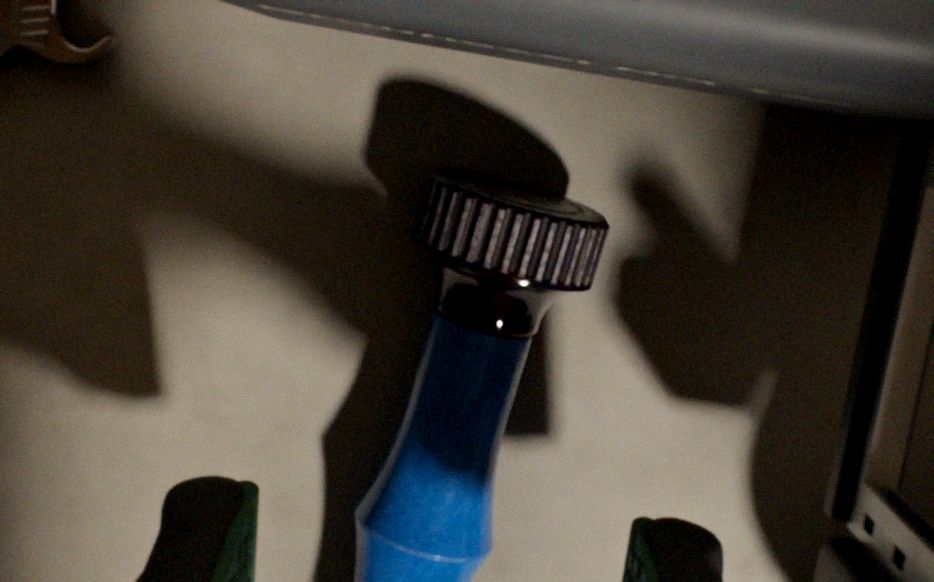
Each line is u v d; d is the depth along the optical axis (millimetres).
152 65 257
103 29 257
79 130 259
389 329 264
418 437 246
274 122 259
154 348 264
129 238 262
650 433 266
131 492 268
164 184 260
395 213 261
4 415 266
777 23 154
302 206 261
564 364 265
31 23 251
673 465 267
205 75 258
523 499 268
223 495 213
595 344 264
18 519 269
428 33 167
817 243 262
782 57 155
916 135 225
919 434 266
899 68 155
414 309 263
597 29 155
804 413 266
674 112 258
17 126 259
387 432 266
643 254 262
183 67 257
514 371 245
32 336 264
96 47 251
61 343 264
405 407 252
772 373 265
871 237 261
